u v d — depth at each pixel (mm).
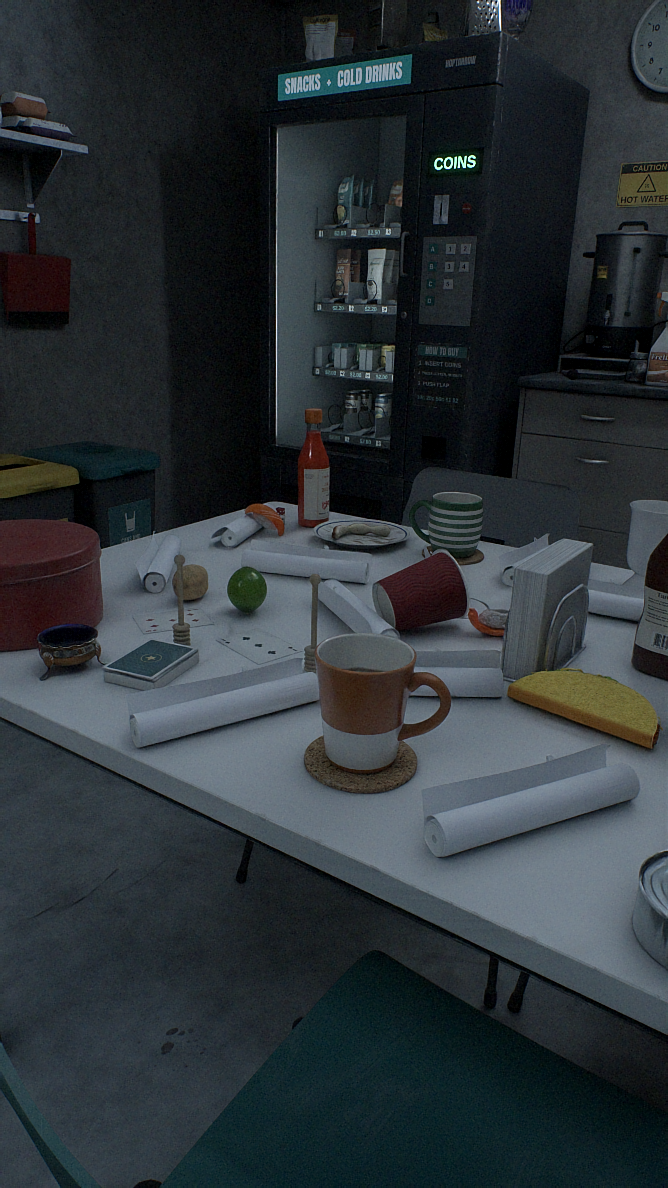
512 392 2833
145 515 2819
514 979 1439
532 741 763
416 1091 746
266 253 2858
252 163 3476
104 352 3057
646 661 904
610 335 2740
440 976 1441
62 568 920
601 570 1267
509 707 827
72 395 2981
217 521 1481
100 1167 1108
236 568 1227
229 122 3318
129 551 1294
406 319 2625
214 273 3434
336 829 628
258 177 3524
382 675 646
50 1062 1258
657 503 1177
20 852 1729
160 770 701
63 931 1518
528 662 864
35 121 2439
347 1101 736
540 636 849
